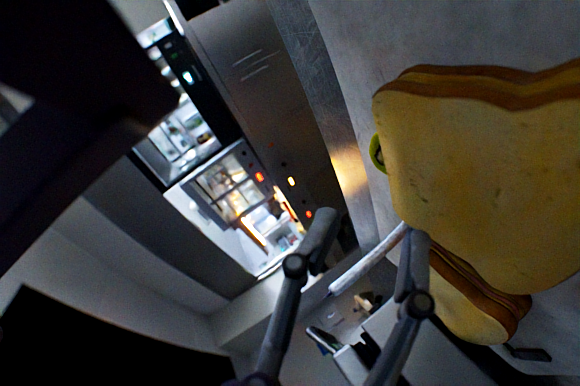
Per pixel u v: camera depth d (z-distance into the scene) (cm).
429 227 11.6
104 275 141.1
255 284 261.3
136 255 162.1
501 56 5.4
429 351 23.6
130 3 63.0
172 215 173.1
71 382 64.1
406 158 10.1
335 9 10.8
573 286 6.2
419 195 10.8
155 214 162.8
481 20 5.2
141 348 123.5
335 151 28.2
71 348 76.5
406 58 9.4
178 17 75.0
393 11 8.0
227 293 246.3
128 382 92.7
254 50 100.6
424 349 24.2
